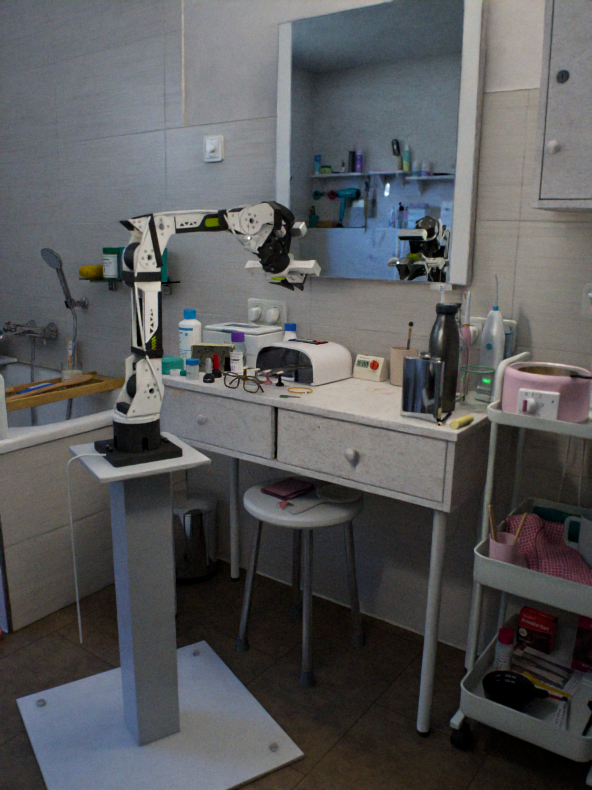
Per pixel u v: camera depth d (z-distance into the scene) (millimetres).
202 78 2059
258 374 1801
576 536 1501
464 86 1553
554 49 1300
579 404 1212
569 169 1328
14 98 2628
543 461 1638
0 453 1783
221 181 2076
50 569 1978
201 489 2383
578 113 1297
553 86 1315
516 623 1702
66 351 2712
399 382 1696
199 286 2211
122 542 1366
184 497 2217
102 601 2086
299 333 2006
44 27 2446
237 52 1964
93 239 2487
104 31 2262
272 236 1434
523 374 1227
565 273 1527
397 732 1539
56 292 2682
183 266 2238
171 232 1288
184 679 1700
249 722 1549
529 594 1272
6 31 2587
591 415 1314
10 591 1873
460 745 1469
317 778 1399
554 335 1568
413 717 1590
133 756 1432
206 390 1677
